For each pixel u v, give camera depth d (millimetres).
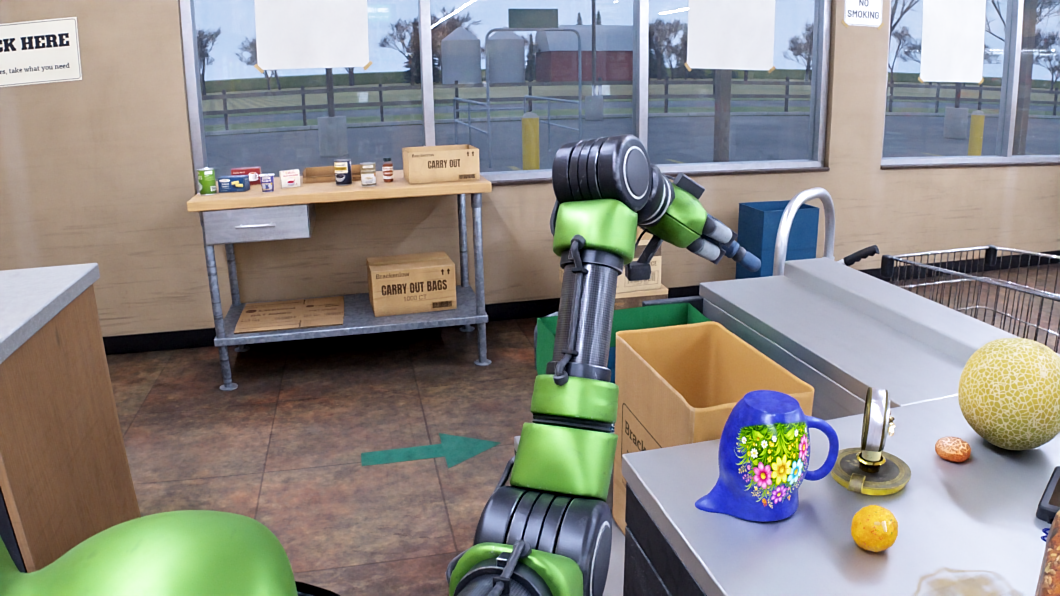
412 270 3440
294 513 2290
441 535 2187
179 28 3347
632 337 1264
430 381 3321
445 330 3982
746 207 4114
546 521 567
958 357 1195
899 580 665
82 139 3350
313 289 3828
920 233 4720
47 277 1577
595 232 656
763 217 3946
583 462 602
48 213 3388
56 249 3440
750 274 4131
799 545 732
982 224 4847
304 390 3226
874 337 1313
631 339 1265
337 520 2258
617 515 1310
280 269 3759
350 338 3873
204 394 3173
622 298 3712
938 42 4517
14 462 1185
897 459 865
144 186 3484
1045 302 4231
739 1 4117
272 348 3733
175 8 3317
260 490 2418
